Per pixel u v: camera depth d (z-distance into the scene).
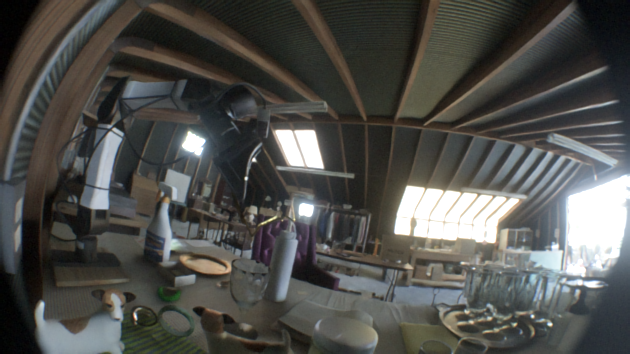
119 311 0.097
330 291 0.629
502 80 0.893
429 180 4.223
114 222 0.667
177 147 4.912
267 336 0.286
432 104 2.115
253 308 0.392
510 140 2.262
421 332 0.311
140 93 0.285
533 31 0.236
